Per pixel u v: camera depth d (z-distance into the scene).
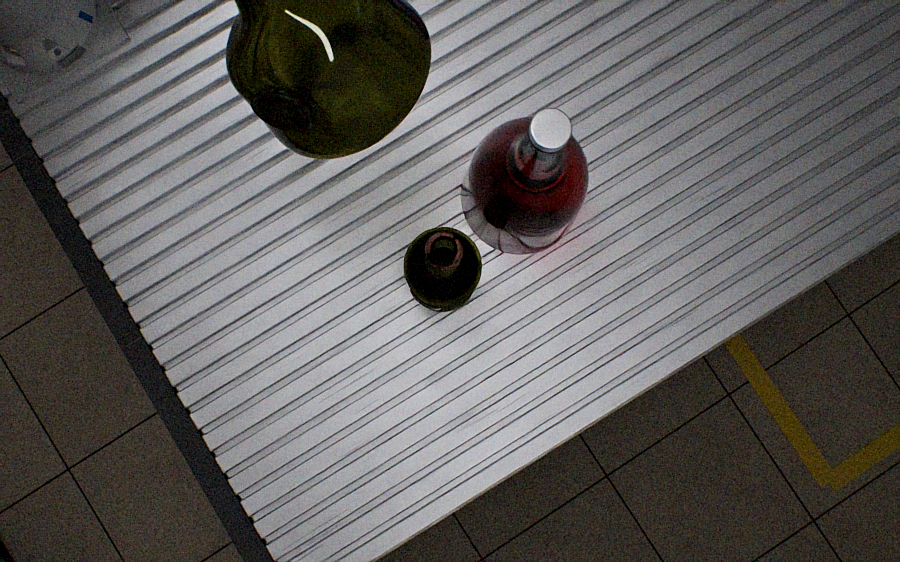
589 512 1.832
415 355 1.119
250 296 1.123
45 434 1.838
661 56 1.159
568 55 1.158
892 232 1.138
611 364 1.119
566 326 1.135
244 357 1.115
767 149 1.148
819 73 1.158
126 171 1.137
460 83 1.153
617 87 1.154
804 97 1.155
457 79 1.166
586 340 1.133
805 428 1.853
